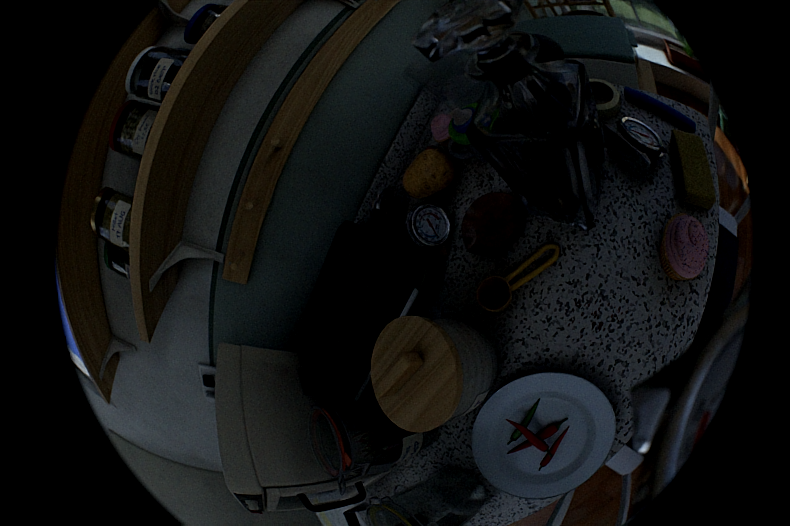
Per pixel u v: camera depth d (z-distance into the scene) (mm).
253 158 325
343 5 252
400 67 392
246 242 358
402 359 177
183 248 277
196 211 289
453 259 322
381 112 422
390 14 309
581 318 171
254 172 322
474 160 338
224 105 246
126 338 190
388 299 274
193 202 280
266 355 366
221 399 210
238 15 87
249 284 405
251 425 207
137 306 125
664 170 106
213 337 380
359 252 315
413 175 342
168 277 233
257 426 212
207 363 381
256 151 323
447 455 220
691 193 67
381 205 414
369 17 282
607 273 159
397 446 231
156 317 179
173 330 304
